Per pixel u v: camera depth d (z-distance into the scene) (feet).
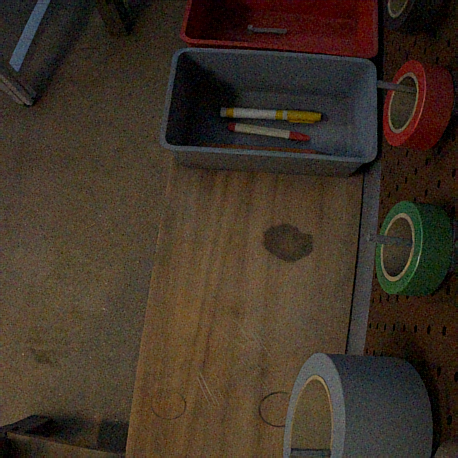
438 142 1.028
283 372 2.107
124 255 3.756
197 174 2.317
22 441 2.791
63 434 3.480
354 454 0.731
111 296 3.694
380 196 1.538
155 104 4.012
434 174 1.038
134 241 3.776
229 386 2.105
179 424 2.078
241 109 2.308
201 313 2.180
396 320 1.175
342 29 2.446
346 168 2.088
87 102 4.050
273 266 2.209
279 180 2.292
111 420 3.492
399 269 0.966
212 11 2.500
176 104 2.115
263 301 2.178
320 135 2.323
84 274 3.739
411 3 0.978
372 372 0.849
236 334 2.153
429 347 0.917
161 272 2.227
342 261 2.198
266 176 2.299
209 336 2.157
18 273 3.765
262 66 2.137
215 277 2.211
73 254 3.777
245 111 2.303
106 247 3.776
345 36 2.436
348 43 2.426
